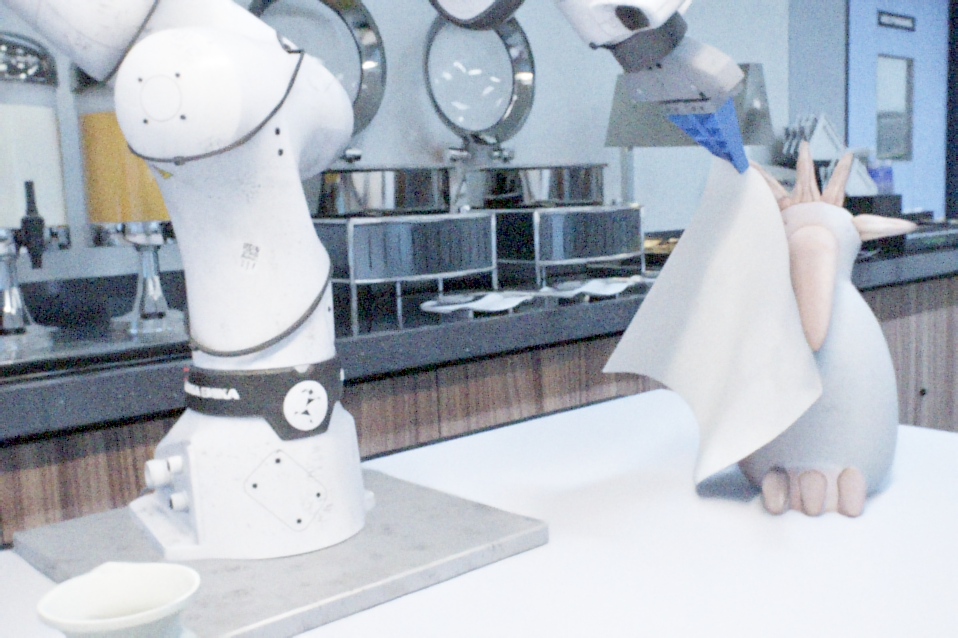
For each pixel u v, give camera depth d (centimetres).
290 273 74.3
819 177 341.3
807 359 79.2
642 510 87.9
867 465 86.6
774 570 73.1
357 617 67.6
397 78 247.1
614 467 101.8
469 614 67.4
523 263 222.9
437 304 194.1
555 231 221.0
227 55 65.9
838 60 382.5
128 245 160.8
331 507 77.4
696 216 87.2
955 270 322.9
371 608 69.0
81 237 198.9
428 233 194.6
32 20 76.3
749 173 88.9
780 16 355.3
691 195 328.4
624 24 76.6
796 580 71.1
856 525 82.0
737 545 78.5
